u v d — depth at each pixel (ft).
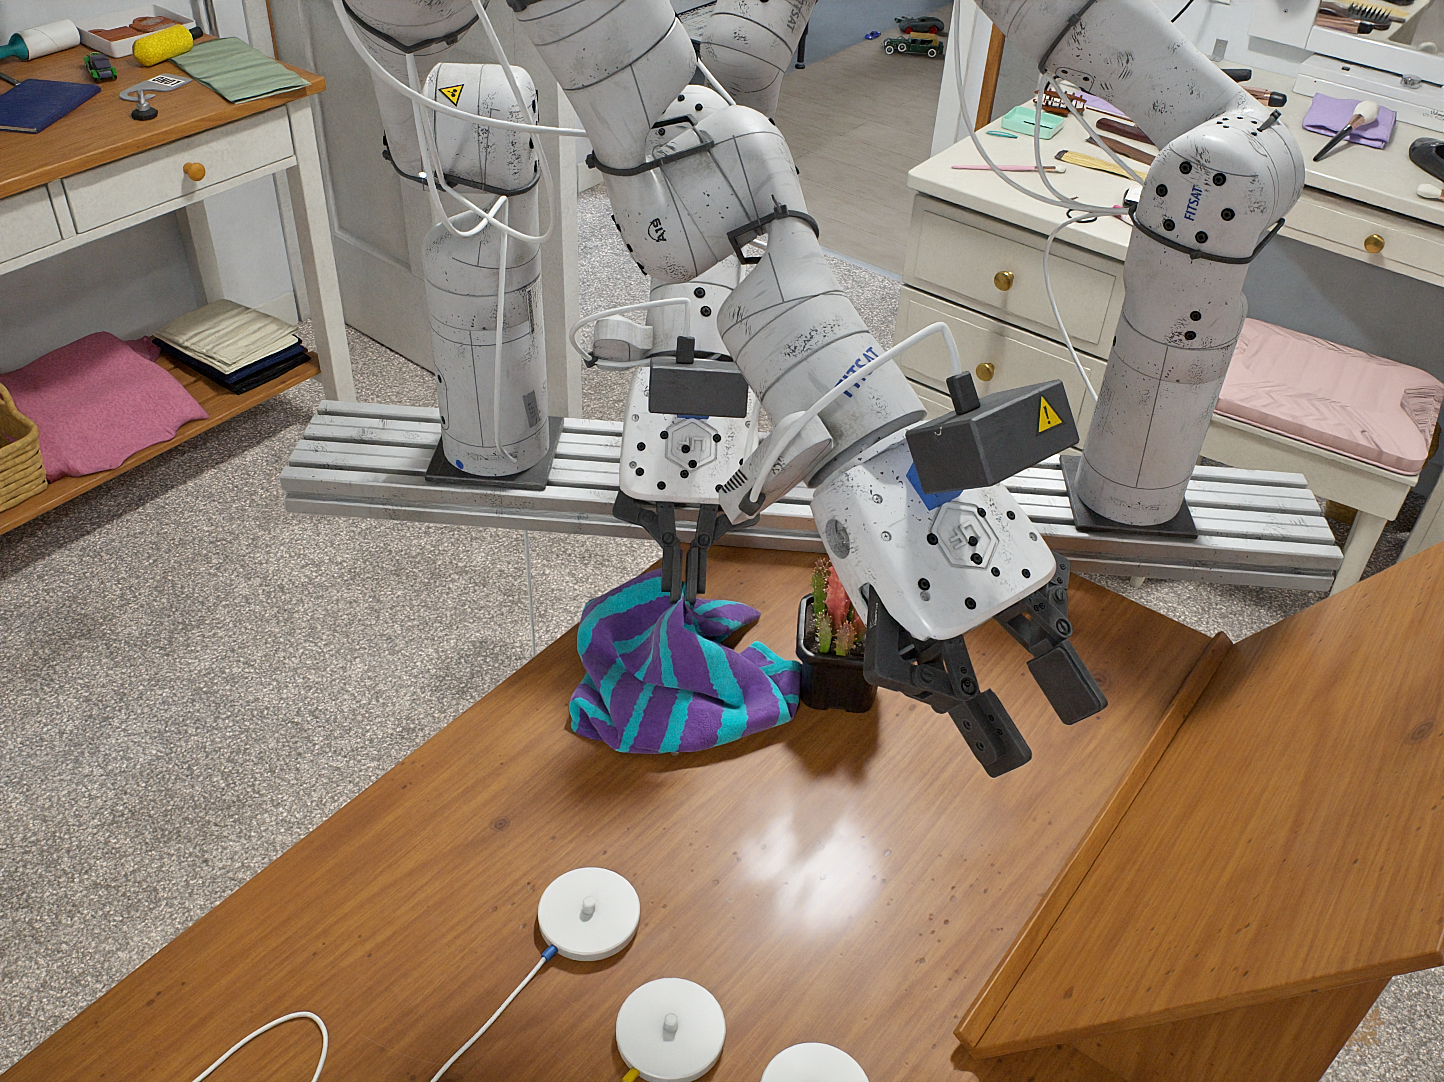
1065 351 6.503
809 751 3.007
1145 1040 2.309
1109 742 3.076
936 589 2.028
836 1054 2.379
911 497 2.085
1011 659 3.284
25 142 6.279
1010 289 6.513
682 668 2.995
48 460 7.220
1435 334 8.265
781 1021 2.465
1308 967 1.824
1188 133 2.933
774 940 2.605
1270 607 7.797
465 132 2.911
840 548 2.138
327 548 7.784
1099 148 6.887
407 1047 2.383
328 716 6.729
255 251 9.275
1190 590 7.885
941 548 2.067
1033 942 2.578
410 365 9.442
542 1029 2.427
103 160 6.284
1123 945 2.317
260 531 7.877
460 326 3.232
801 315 2.139
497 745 2.973
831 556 2.141
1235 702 2.948
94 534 7.775
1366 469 6.643
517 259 3.130
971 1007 2.454
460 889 2.662
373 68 1.960
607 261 10.874
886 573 2.030
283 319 9.701
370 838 2.750
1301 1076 2.109
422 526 7.994
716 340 3.018
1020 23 3.077
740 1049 2.416
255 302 9.468
